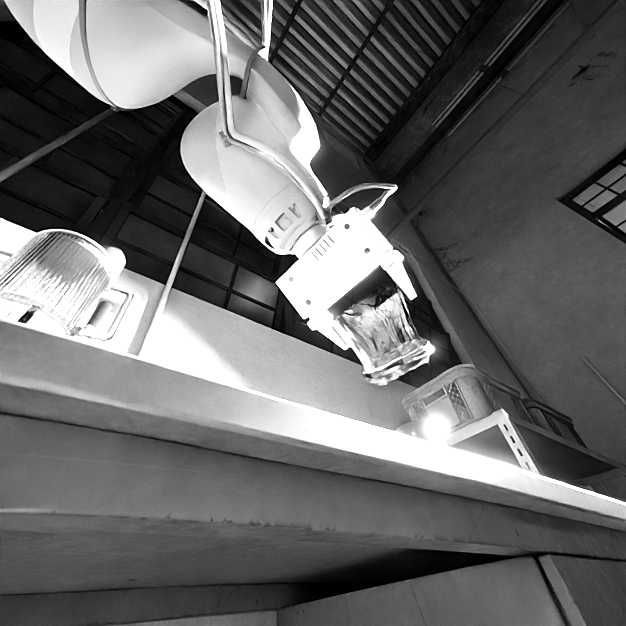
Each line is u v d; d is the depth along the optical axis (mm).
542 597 345
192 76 353
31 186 3848
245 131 334
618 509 496
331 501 231
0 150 1161
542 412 1488
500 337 3424
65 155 3746
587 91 3748
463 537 291
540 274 3338
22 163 1050
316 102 6967
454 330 2898
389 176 6716
